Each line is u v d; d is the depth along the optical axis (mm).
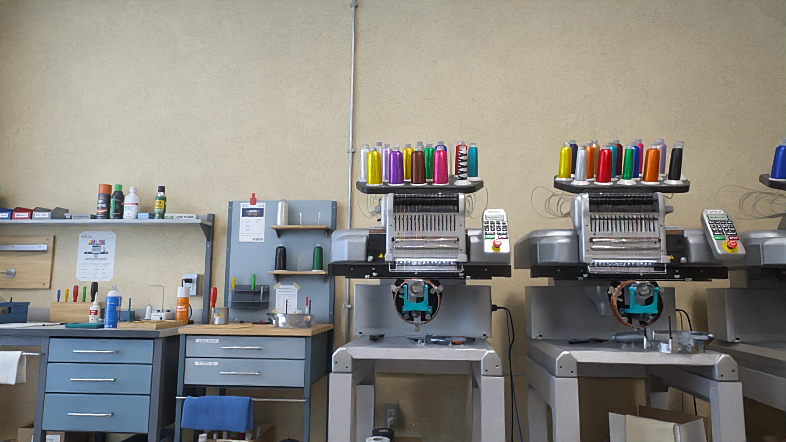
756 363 2172
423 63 3072
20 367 2532
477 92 3025
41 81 3259
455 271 1927
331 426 1951
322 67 3120
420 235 1981
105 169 3157
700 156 2881
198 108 3154
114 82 3219
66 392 2638
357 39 3123
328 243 2947
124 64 3227
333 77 3107
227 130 3123
